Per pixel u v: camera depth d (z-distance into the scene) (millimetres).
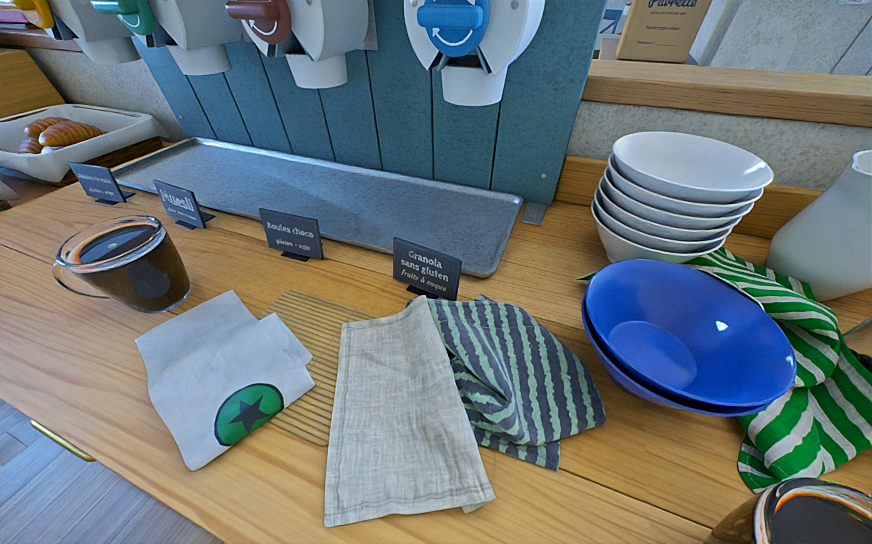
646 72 420
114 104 816
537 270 396
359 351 310
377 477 231
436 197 517
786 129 381
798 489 162
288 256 416
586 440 253
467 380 264
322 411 269
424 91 453
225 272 398
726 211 288
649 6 1254
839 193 307
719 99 380
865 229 293
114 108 826
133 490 985
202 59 410
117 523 926
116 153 673
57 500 968
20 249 434
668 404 215
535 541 209
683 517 218
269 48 357
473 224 461
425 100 461
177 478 236
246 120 613
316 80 362
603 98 421
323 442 251
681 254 317
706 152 351
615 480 233
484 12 237
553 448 243
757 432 240
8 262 415
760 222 427
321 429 259
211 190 539
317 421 263
